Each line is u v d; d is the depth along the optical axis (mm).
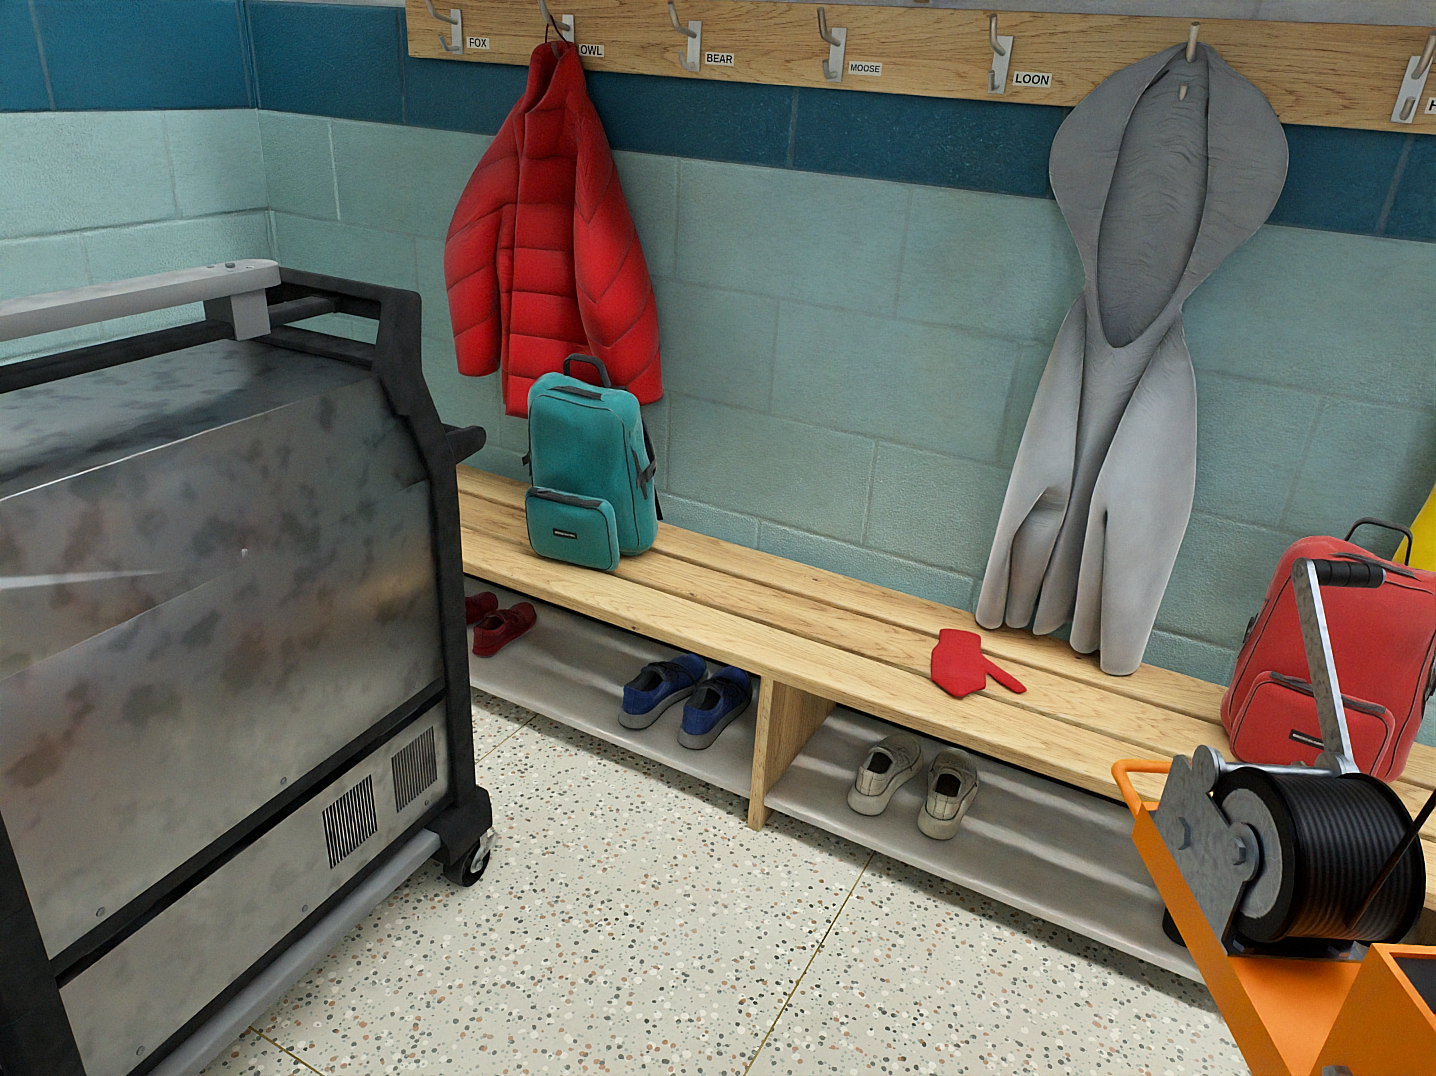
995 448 1562
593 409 1580
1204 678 1532
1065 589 1523
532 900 1475
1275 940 683
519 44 1688
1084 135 1277
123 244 1893
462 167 1862
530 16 1659
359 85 1910
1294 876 659
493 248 1746
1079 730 1366
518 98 1751
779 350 1681
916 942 1446
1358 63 1165
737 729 1769
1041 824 1590
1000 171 1414
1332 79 1181
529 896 1482
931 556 1681
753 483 1801
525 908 1461
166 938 1020
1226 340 1352
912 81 1408
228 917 1091
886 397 1619
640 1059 1253
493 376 2009
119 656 894
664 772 1754
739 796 1708
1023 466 1436
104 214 1848
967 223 1461
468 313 1786
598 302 1629
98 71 1777
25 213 1732
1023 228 1426
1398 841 669
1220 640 1500
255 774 1077
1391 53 1147
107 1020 978
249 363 1152
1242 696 1307
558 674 1891
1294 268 1285
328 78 1940
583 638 2011
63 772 871
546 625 2047
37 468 855
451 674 1346
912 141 1457
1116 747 1336
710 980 1366
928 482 1636
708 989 1353
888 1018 1328
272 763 1096
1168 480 1365
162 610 923
